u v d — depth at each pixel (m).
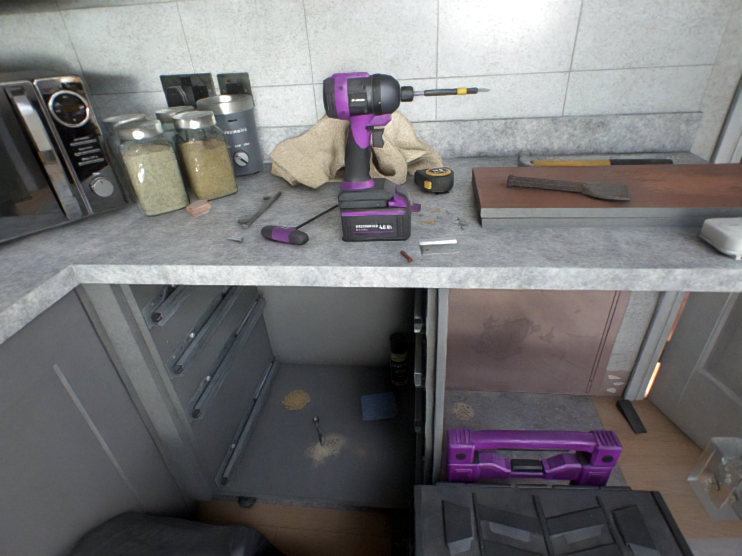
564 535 0.776
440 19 0.987
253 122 1.070
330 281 0.691
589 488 0.858
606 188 0.760
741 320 1.160
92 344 0.806
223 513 1.272
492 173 0.905
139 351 0.859
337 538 1.191
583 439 0.844
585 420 1.484
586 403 1.547
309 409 1.379
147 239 0.803
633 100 1.031
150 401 0.942
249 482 1.170
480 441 0.858
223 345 1.173
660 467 1.317
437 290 0.724
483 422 1.501
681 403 1.396
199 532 0.807
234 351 1.186
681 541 0.755
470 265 0.651
